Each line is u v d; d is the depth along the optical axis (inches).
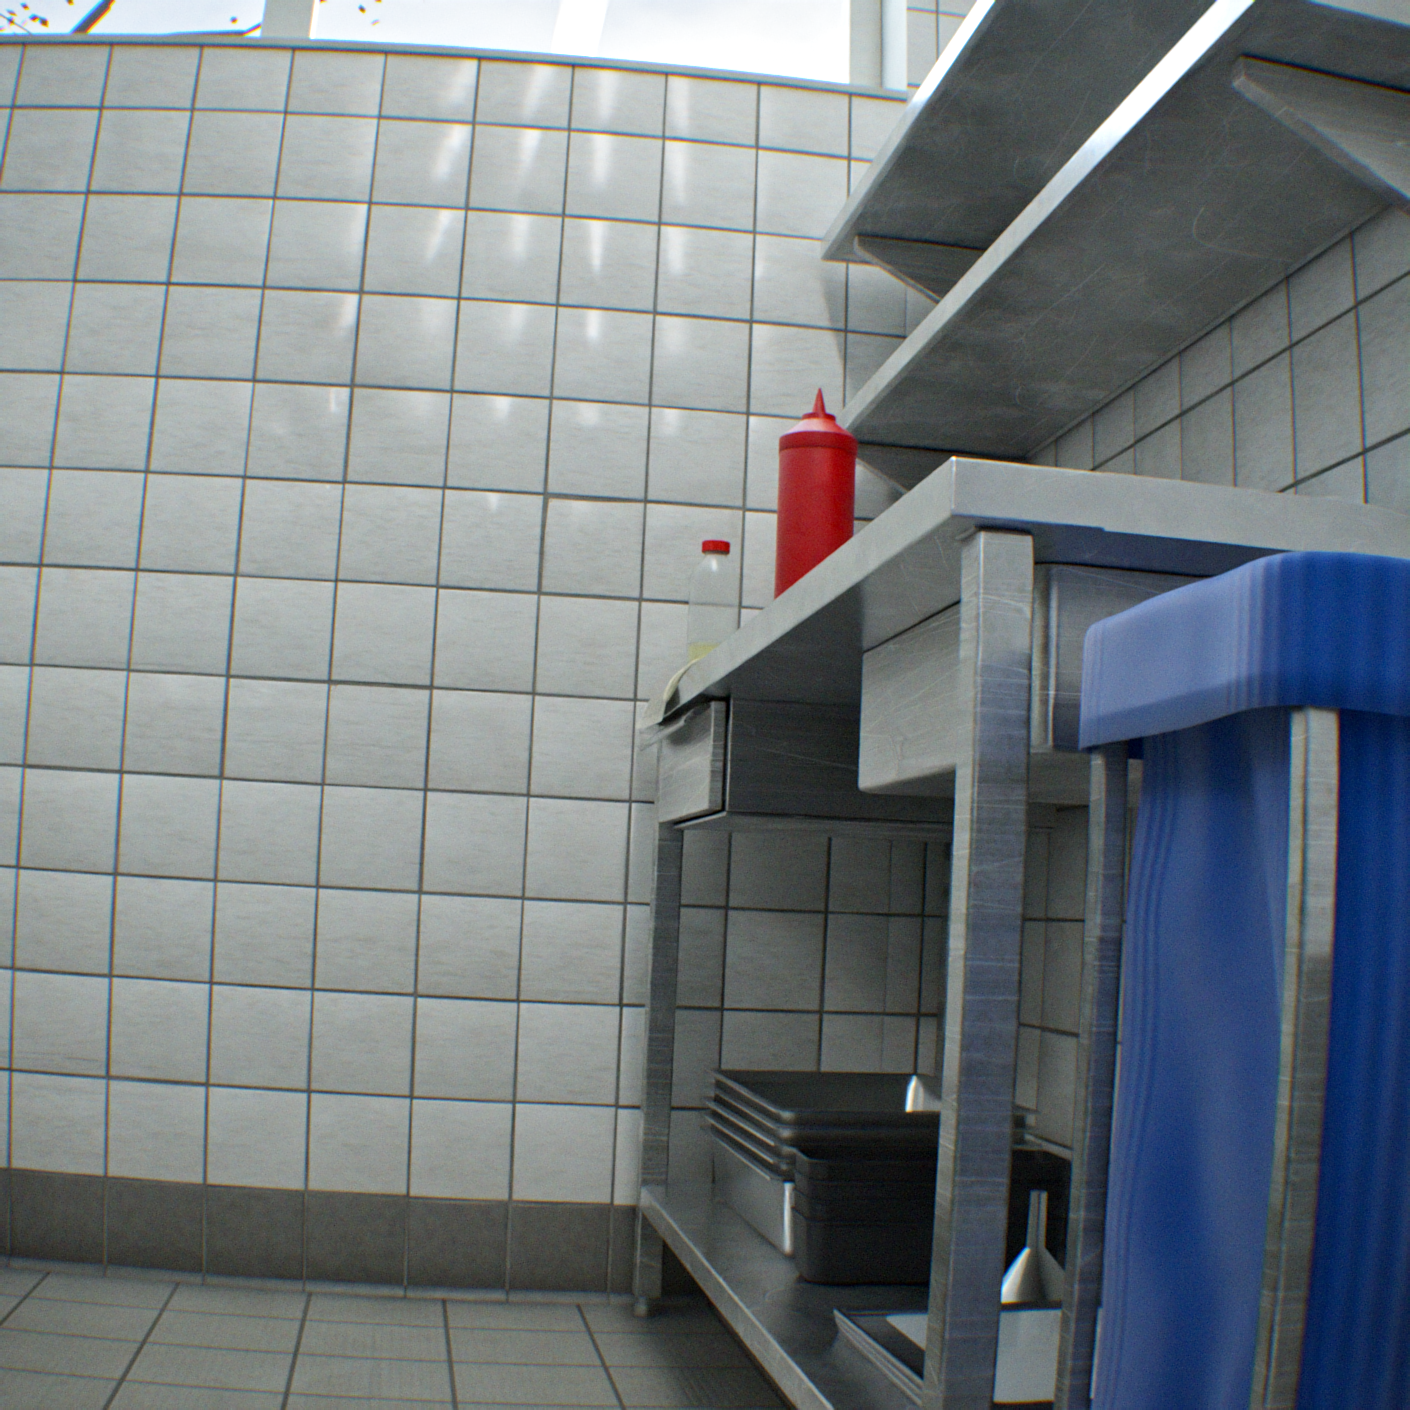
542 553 110.07
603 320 111.70
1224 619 36.25
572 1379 88.00
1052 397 94.28
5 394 106.28
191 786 106.08
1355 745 34.48
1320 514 47.62
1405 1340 33.39
